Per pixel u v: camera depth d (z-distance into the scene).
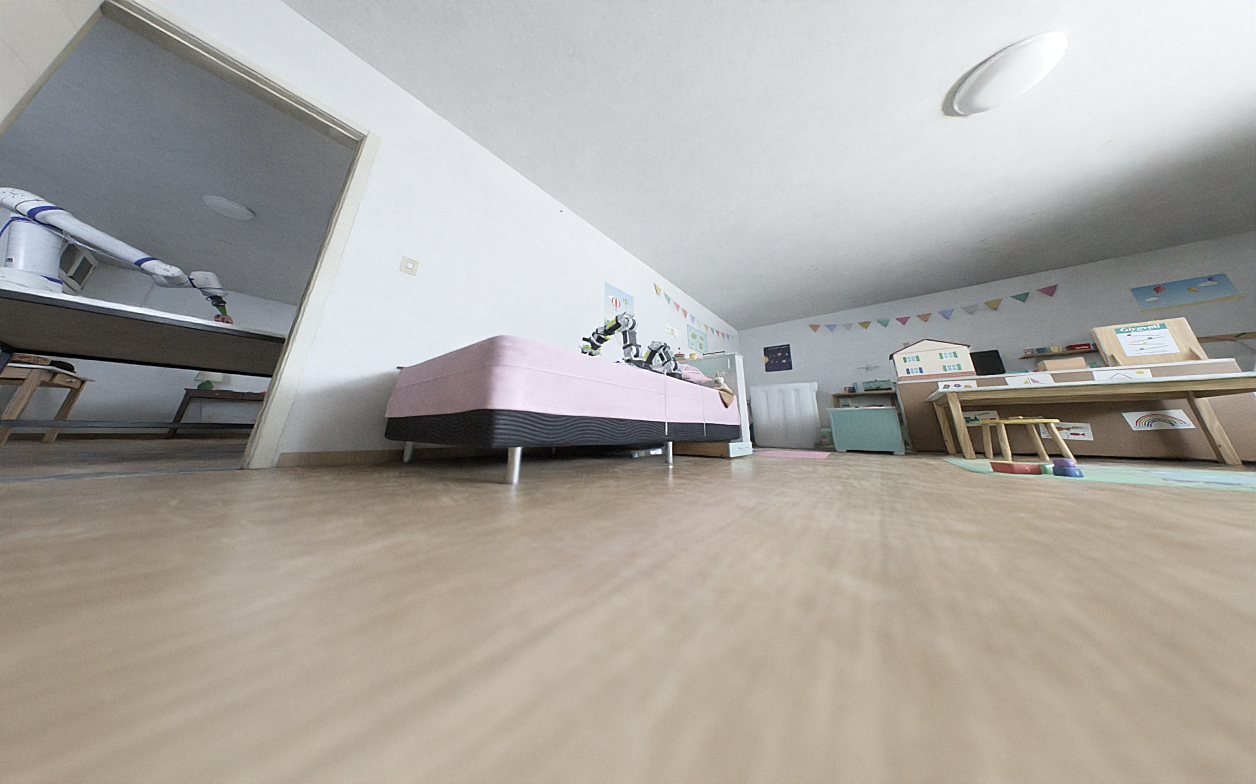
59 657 0.194
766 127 1.919
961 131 1.931
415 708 0.162
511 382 0.838
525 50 1.543
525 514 0.536
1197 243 2.991
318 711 0.159
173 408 3.793
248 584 0.287
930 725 0.155
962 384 2.460
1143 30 1.442
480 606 0.256
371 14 1.415
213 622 0.231
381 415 1.399
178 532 0.427
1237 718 0.161
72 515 0.502
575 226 2.671
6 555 0.345
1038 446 1.838
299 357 1.219
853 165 2.184
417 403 1.150
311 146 2.081
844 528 0.476
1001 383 2.332
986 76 1.593
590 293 2.674
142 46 1.543
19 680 0.177
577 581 0.300
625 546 0.392
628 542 0.406
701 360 2.548
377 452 1.356
